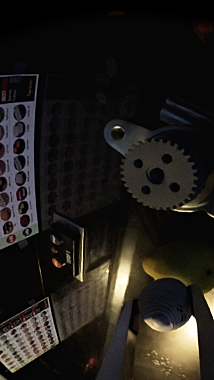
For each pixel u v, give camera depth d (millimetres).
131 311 171
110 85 214
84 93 239
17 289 512
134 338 156
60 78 243
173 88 180
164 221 272
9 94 244
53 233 389
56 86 255
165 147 104
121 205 299
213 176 115
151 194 123
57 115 283
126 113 225
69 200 357
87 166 300
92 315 508
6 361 605
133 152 116
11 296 507
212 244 248
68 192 349
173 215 260
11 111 267
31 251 486
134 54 175
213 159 110
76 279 465
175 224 265
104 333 522
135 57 177
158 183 118
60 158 323
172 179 111
